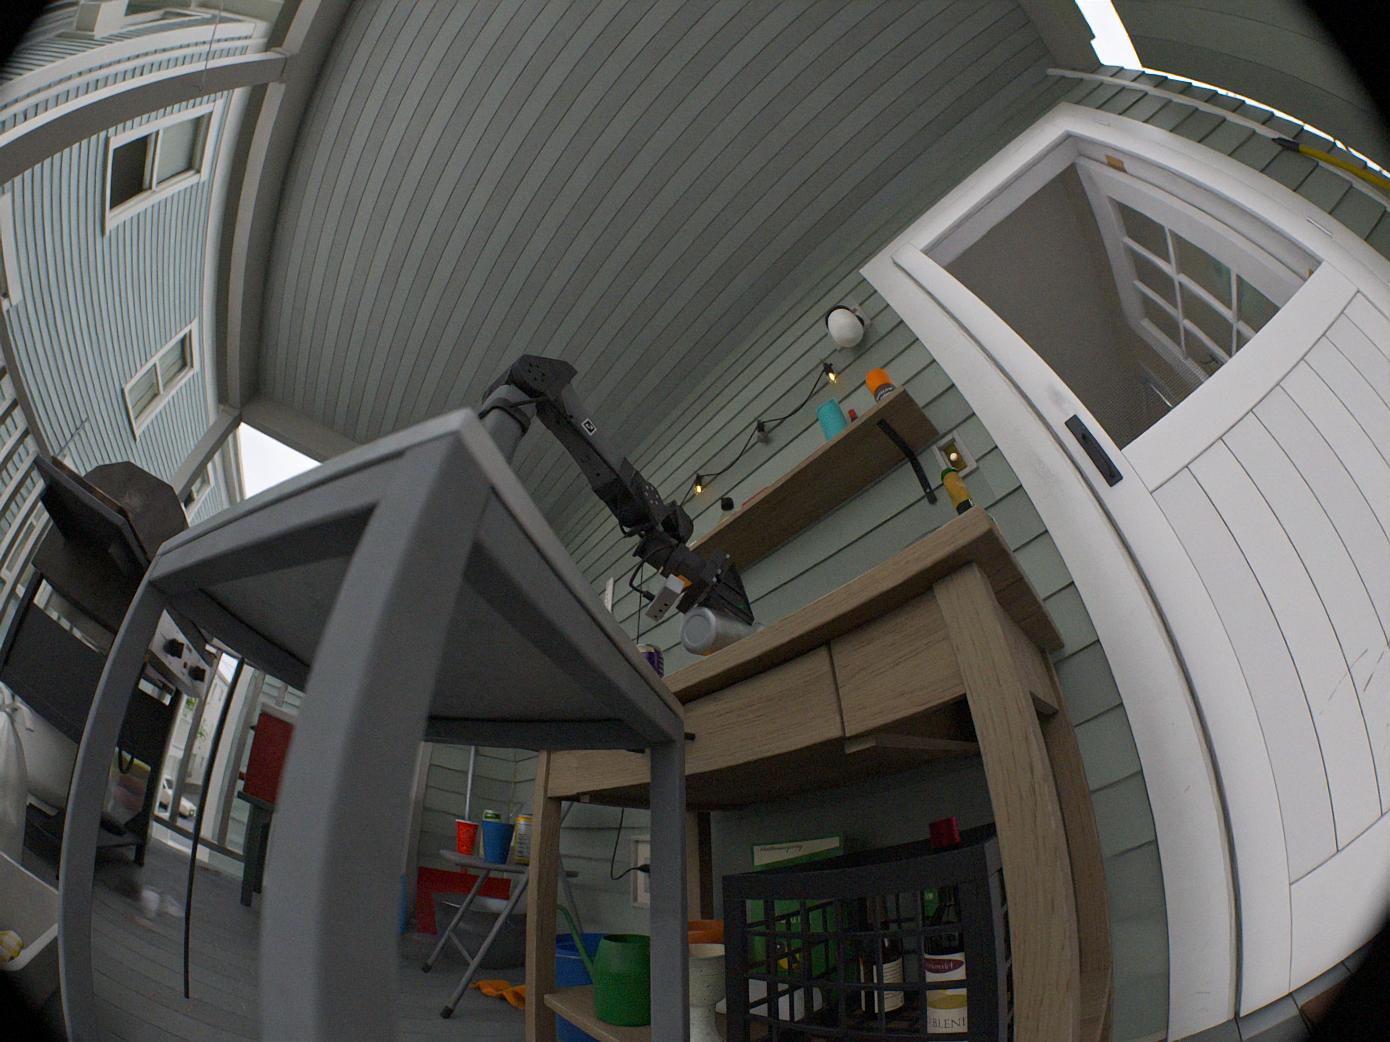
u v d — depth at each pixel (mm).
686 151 1346
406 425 2285
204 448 1585
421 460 145
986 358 893
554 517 2923
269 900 54
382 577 112
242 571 178
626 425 2368
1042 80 856
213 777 2369
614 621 284
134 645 172
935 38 874
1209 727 290
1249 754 214
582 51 1021
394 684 101
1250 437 326
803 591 1132
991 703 276
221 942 398
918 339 1116
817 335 1515
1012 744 248
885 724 354
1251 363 319
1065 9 497
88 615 489
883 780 740
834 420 1138
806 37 970
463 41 914
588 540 2510
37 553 335
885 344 1219
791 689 450
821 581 1097
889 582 371
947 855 286
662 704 365
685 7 904
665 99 1186
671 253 1673
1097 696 487
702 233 1607
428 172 1300
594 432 657
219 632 263
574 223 1553
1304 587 204
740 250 1661
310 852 63
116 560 487
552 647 227
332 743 81
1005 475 780
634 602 1807
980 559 340
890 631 390
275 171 1034
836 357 1388
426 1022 512
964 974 240
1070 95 741
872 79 1064
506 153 1298
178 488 1403
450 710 427
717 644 596
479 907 1354
